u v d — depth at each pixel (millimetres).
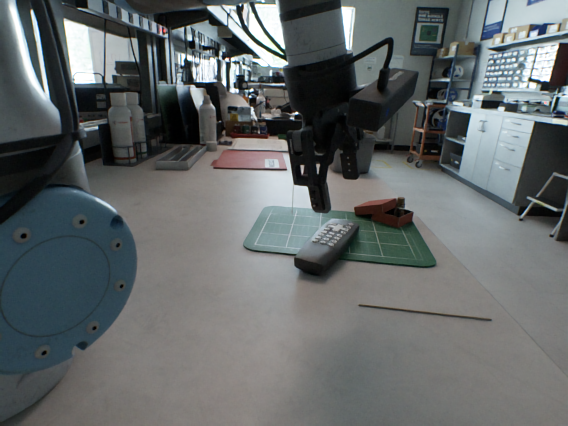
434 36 5883
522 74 3773
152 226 626
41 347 160
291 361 330
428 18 5794
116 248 181
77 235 164
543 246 2620
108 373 309
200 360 328
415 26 5843
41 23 142
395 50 5985
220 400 287
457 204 3532
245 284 455
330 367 325
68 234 160
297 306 414
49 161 149
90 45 6146
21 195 138
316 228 637
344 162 465
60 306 164
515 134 3250
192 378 307
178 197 788
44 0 144
